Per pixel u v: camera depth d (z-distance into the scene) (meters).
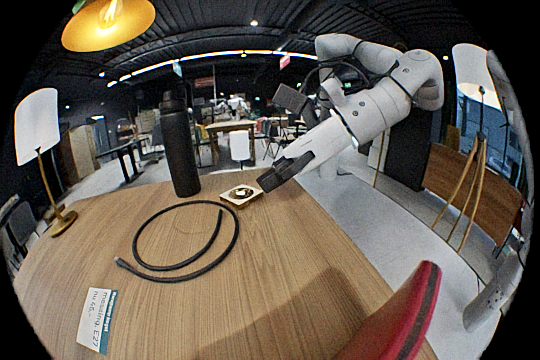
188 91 2.116
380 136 2.368
